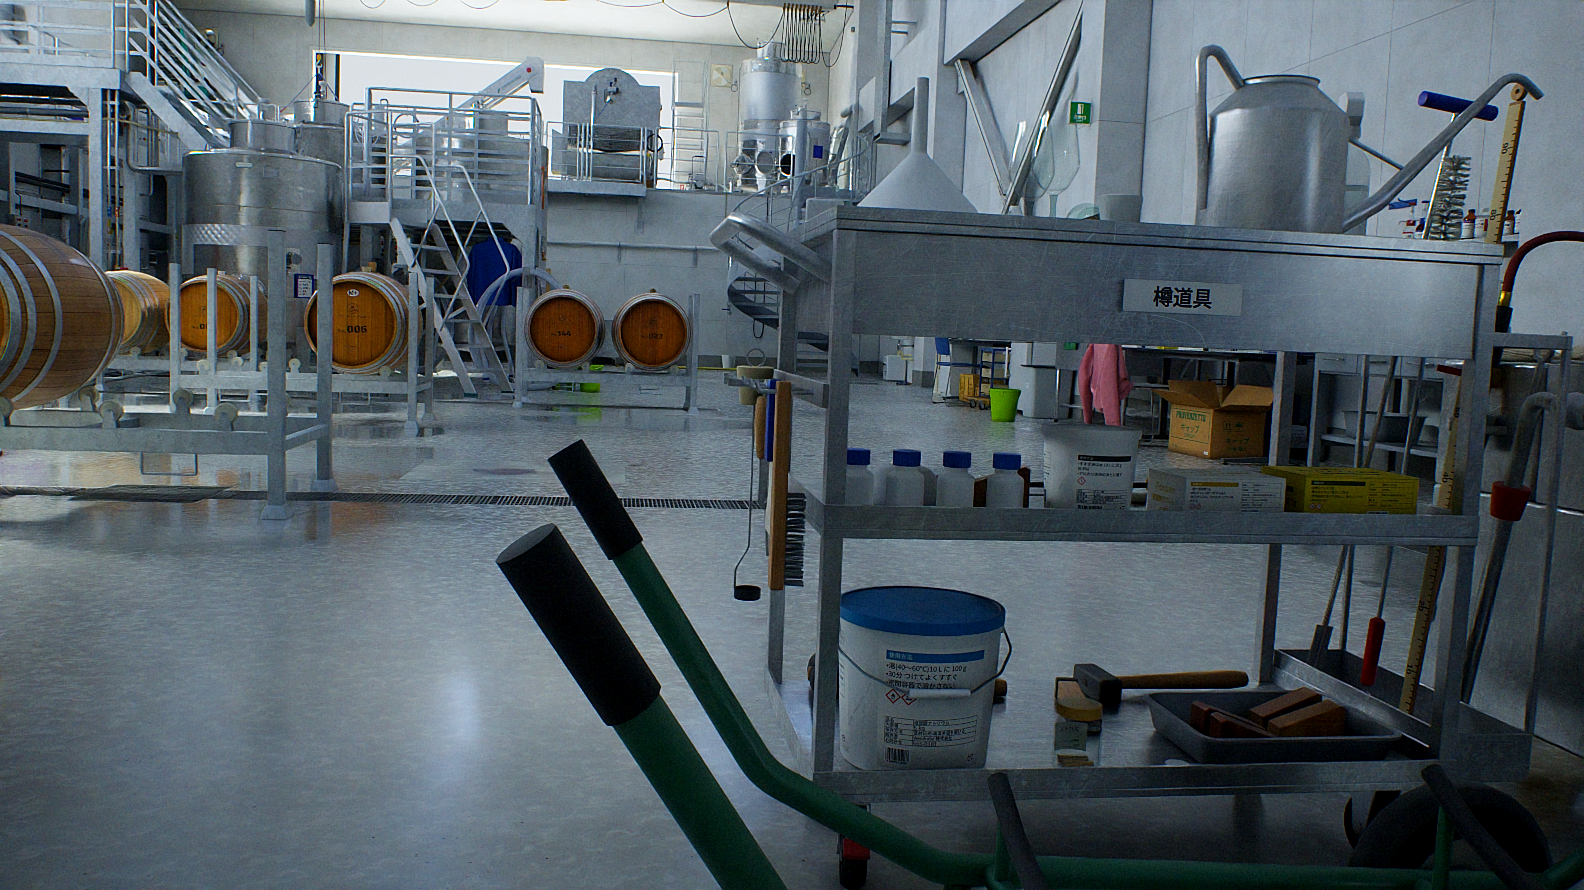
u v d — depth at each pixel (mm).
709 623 3039
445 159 12704
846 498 1581
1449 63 7067
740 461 6773
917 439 8660
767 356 22108
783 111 24339
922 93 1614
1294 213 1592
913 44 18706
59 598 3011
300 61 26912
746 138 24502
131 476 5219
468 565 3630
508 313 14160
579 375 10342
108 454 5953
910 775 1573
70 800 1787
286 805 1808
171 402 7756
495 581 3424
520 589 655
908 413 11497
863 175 23068
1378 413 2050
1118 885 1230
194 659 2539
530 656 2674
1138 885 1233
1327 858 1762
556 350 10241
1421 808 1350
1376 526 1634
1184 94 10453
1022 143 14680
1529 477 1958
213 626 2810
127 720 2146
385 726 2177
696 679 1159
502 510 4703
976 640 1613
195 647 2630
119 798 1803
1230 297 1572
